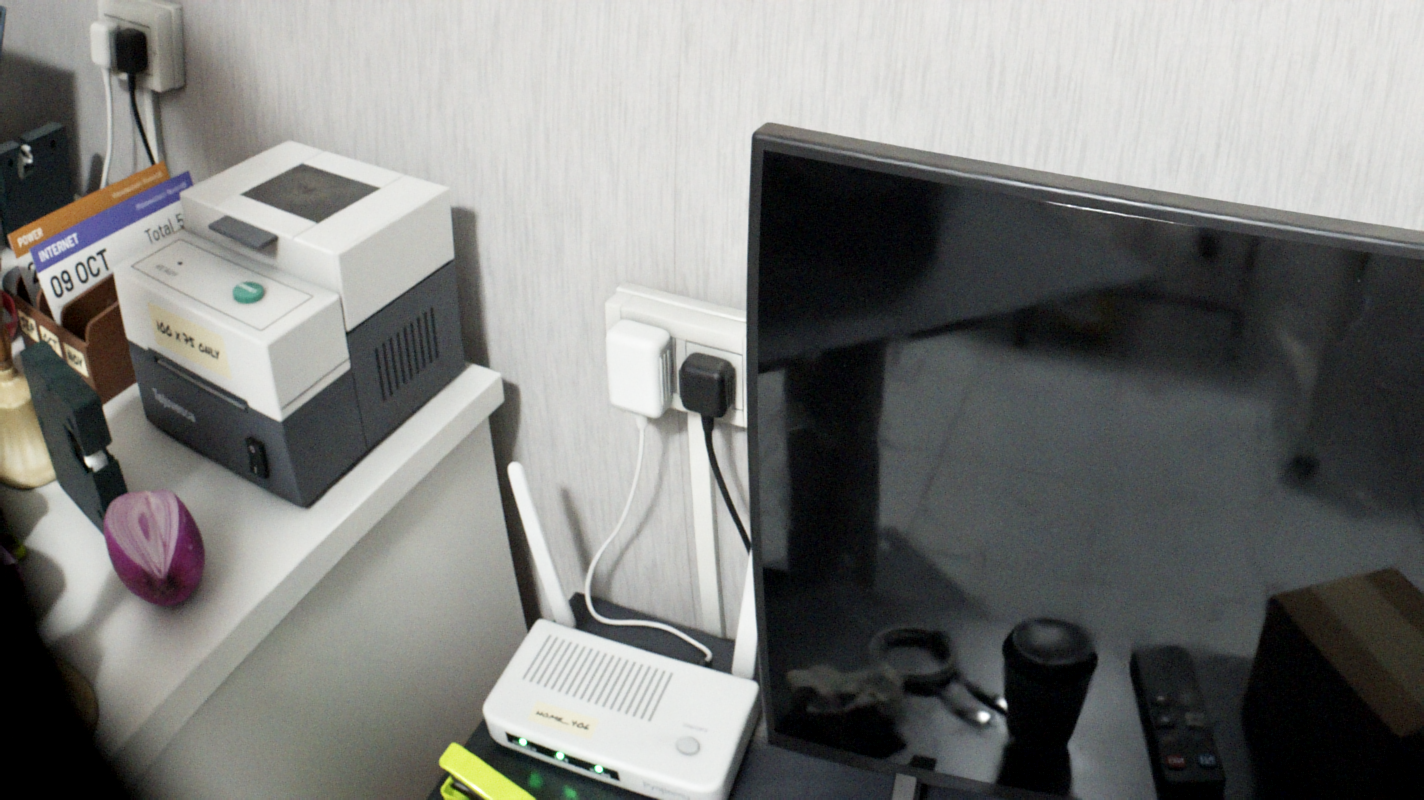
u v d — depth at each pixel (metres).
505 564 0.761
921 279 0.553
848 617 0.605
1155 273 0.548
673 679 0.693
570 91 0.724
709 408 0.707
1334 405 0.562
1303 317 0.551
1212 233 0.543
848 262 0.552
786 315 0.560
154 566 0.369
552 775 0.595
